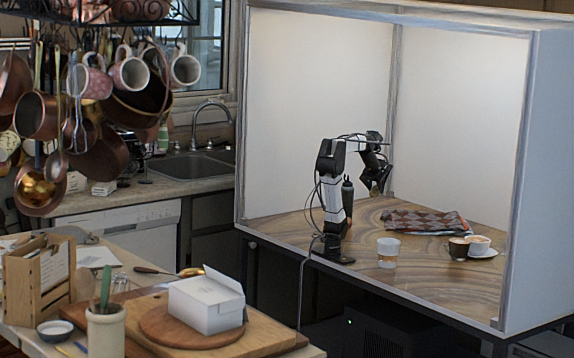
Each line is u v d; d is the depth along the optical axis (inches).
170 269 159.96
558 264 116.81
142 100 100.07
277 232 148.86
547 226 113.27
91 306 84.69
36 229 142.31
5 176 134.20
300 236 147.32
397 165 172.63
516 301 112.44
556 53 106.59
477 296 124.54
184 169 180.34
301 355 94.33
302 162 160.44
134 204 151.80
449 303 121.53
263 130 153.19
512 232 110.25
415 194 170.01
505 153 153.28
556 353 156.92
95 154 106.78
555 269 116.60
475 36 155.11
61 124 94.42
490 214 157.23
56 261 100.81
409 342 137.35
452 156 162.12
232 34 190.45
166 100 93.03
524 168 107.50
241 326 94.22
